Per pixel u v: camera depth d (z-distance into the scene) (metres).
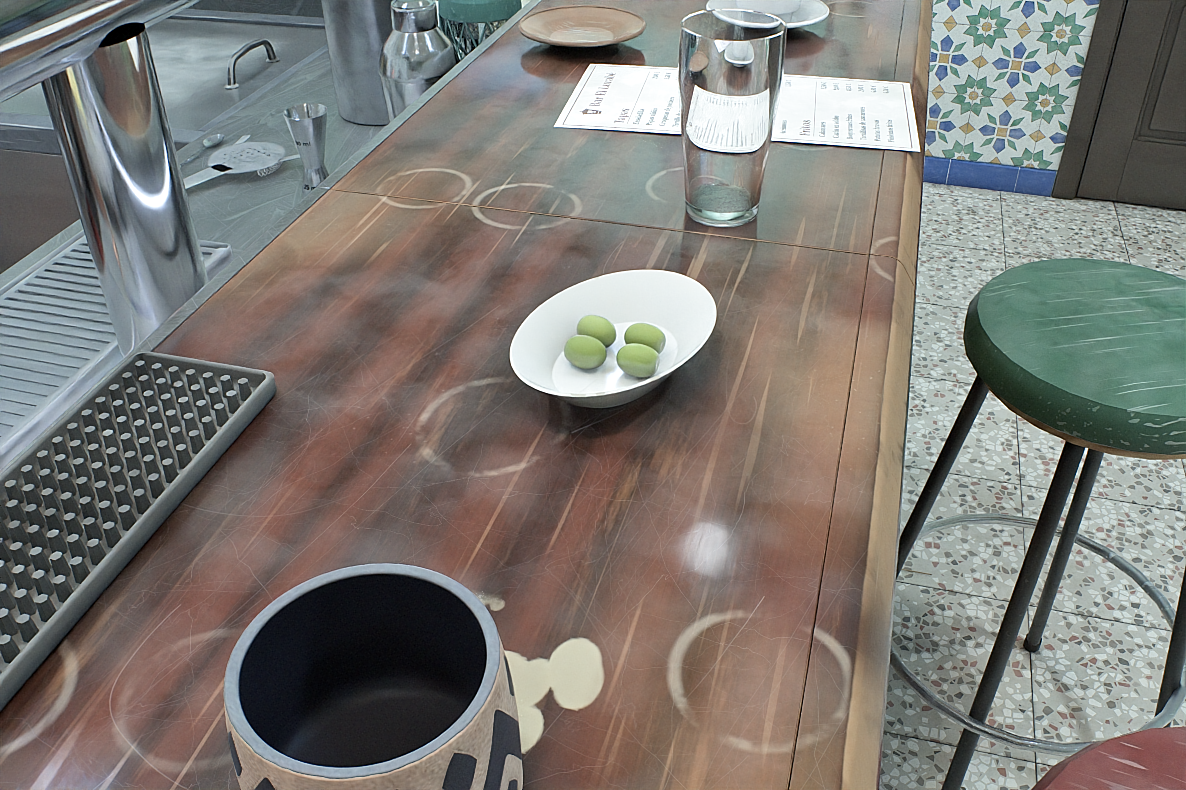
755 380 0.551
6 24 0.587
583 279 0.637
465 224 0.696
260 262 0.658
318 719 0.371
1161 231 2.950
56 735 0.375
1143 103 2.913
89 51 0.668
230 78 1.535
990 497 2.050
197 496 0.480
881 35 1.016
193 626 0.417
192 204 1.169
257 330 0.594
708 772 0.363
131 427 0.517
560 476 0.490
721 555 0.448
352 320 0.601
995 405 2.292
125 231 0.749
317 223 0.700
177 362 0.551
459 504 0.475
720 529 0.461
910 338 0.615
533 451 0.505
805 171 0.760
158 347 0.581
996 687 1.266
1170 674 1.317
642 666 0.401
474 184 0.746
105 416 0.507
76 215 1.492
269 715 0.350
